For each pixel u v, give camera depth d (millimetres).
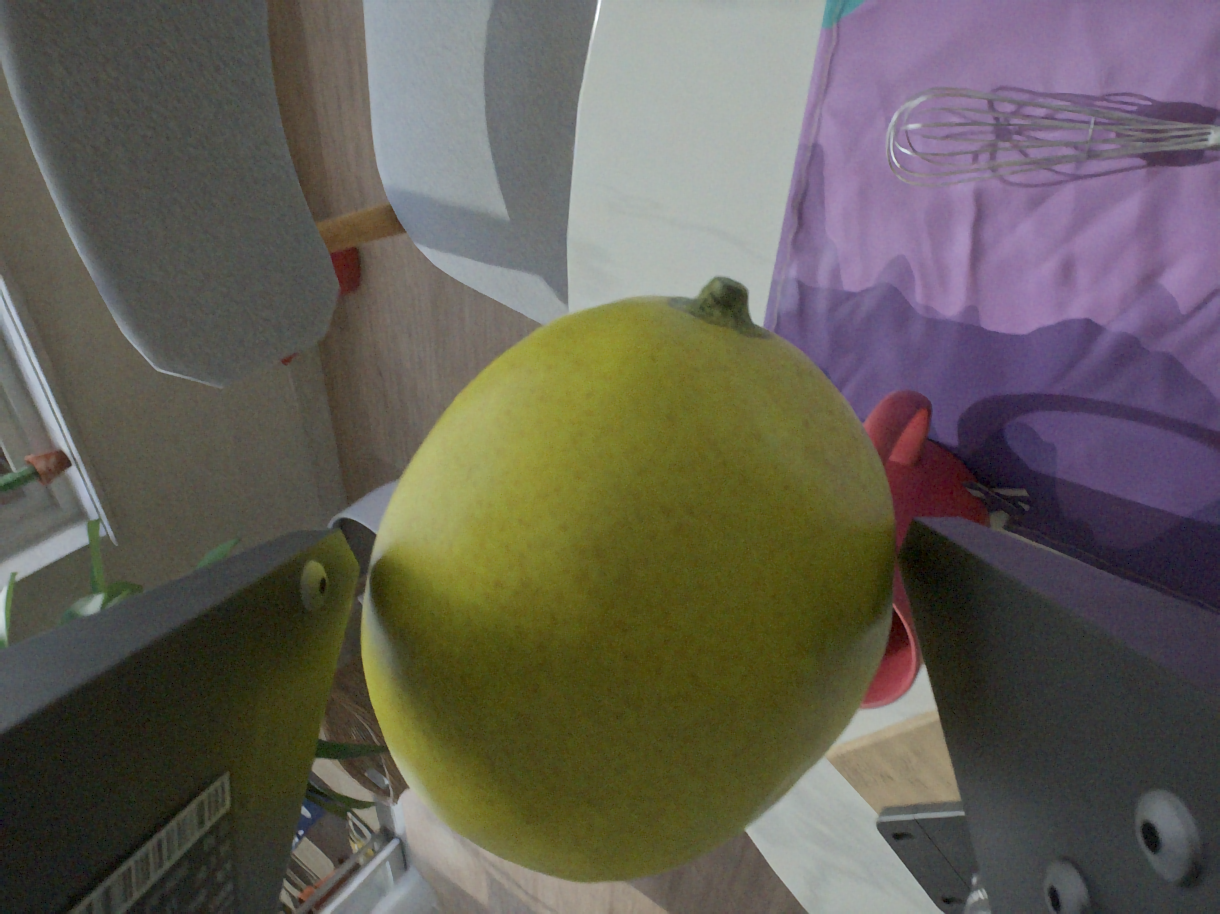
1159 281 280
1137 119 251
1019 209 295
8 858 51
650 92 363
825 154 328
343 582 111
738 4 321
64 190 682
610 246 418
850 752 475
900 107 303
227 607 79
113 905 61
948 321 330
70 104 655
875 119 310
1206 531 309
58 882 56
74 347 1635
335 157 1714
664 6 340
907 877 515
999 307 316
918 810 455
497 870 3215
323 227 908
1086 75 265
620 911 2684
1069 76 267
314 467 2290
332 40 1553
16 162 1426
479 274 906
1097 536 335
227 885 78
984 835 88
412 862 3883
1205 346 281
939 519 107
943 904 474
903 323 342
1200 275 272
